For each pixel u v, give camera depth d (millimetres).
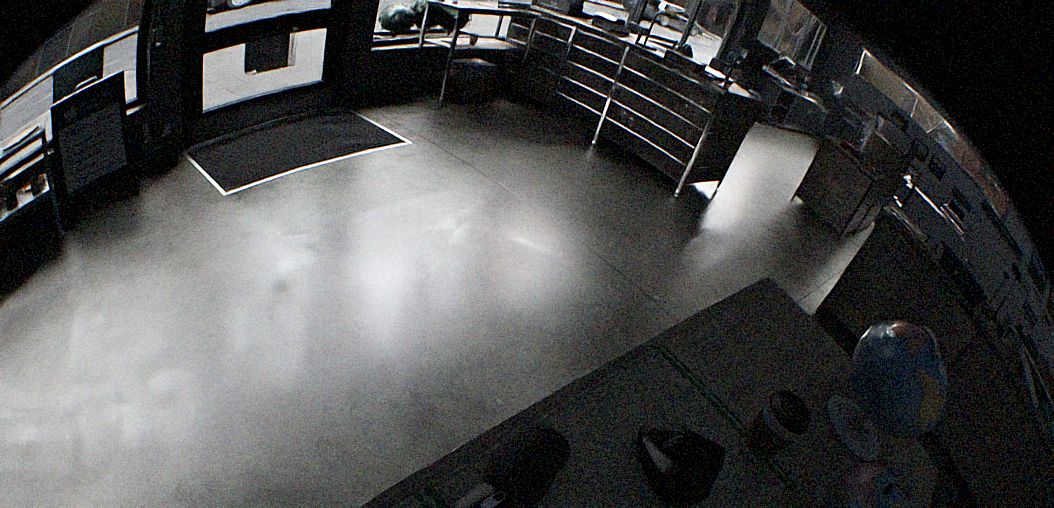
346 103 3006
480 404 1877
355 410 1780
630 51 2485
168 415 1653
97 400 1630
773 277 2810
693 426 700
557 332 2121
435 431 1793
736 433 712
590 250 2470
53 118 1438
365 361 1885
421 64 3024
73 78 1515
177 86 2058
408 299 2071
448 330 2021
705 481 613
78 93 1438
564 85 3066
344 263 2124
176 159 2371
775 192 3747
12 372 1616
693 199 3104
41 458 1487
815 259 3186
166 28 1578
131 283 1917
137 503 1493
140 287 1912
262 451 1652
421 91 3272
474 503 546
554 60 2953
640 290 2383
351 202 2362
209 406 1695
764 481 681
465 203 2494
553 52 2902
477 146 2880
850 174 3008
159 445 1597
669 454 612
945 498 2263
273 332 1886
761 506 659
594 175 2945
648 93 2650
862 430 773
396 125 2904
